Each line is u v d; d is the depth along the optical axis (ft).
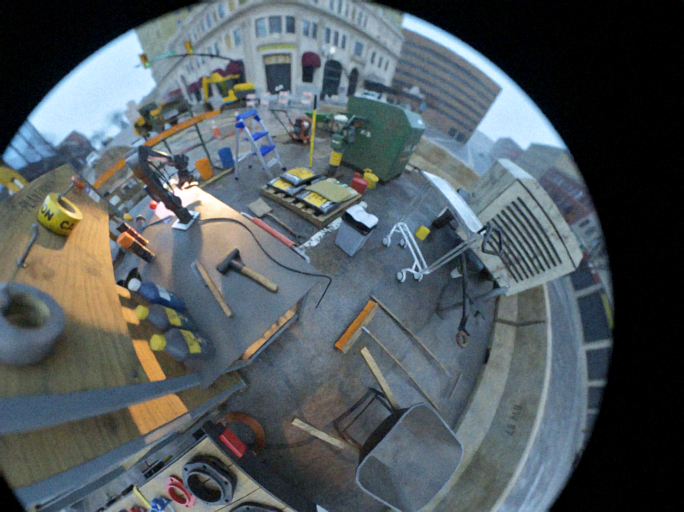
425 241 5.255
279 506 1.345
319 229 5.426
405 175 6.947
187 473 1.336
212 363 1.578
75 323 0.531
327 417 3.781
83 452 0.328
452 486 1.783
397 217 5.636
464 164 4.404
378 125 3.662
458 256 5.047
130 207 5.674
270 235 1.991
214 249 1.980
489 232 1.430
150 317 1.053
